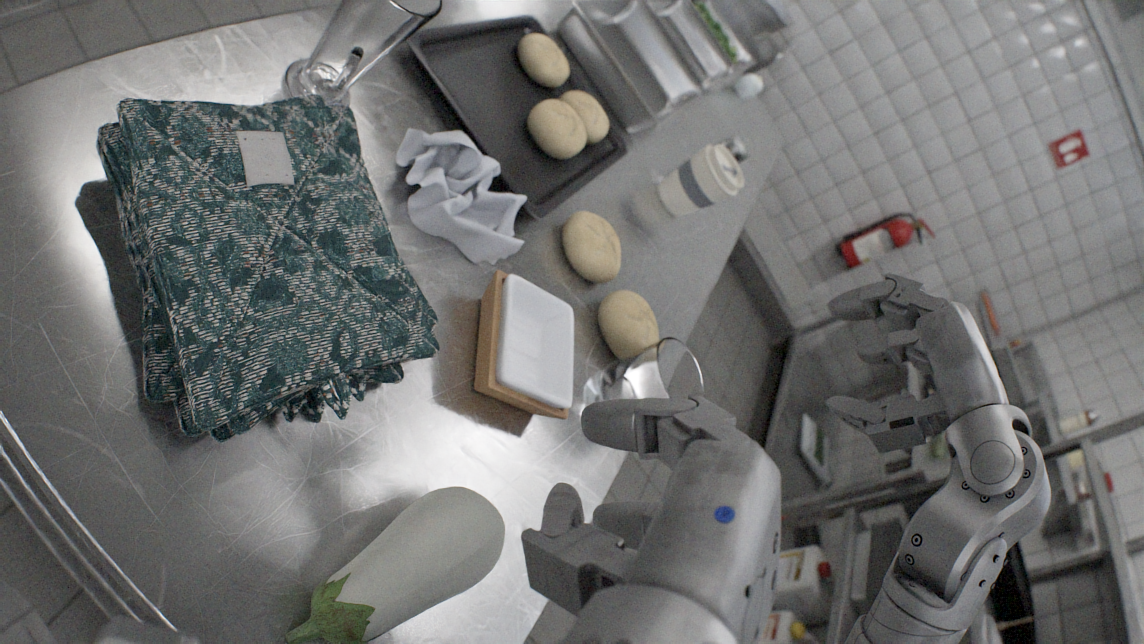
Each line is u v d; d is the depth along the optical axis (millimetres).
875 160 2837
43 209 314
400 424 485
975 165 2624
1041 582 1781
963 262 2892
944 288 3007
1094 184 2375
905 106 2636
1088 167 2352
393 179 569
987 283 2885
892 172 2830
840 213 3055
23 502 688
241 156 375
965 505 296
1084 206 2451
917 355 427
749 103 1728
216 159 363
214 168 362
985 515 284
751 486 204
